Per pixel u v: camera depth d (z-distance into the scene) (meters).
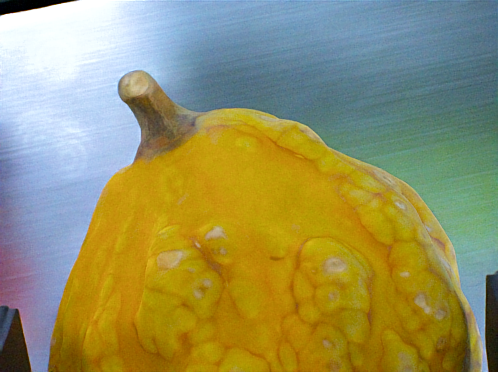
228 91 0.327
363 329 0.126
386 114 0.323
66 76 0.330
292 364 0.124
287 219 0.134
